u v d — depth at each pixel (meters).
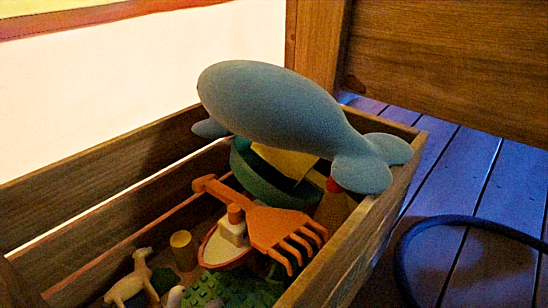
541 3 0.354
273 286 0.373
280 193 0.385
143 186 0.413
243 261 0.404
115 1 0.391
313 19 0.534
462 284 0.466
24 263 0.328
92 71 0.398
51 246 0.344
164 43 0.479
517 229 0.532
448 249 0.519
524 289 0.458
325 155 0.318
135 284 0.388
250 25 0.608
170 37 0.482
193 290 0.409
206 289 0.410
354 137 0.306
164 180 0.437
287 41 0.595
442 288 0.461
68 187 0.332
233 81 0.344
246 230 0.389
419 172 0.696
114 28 0.401
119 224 0.405
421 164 0.721
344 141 0.304
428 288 0.460
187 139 0.440
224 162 0.528
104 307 0.369
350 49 0.544
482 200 0.618
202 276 0.421
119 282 0.386
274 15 0.641
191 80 0.542
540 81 0.387
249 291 0.404
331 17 0.509
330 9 0.504
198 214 0.529
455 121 0.478
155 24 0.456
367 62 0.533
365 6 0.492
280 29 0.673
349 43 0.540
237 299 0.398
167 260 0.479
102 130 0.442
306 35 0.559
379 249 0.435
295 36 0.578
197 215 0.528
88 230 0.373
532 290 0.457
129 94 0.454
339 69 0.560
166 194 0.451
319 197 0.449
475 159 0.736
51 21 0.342
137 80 0.458
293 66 0.614
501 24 0.387
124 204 0.399
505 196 0.628
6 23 0.312
